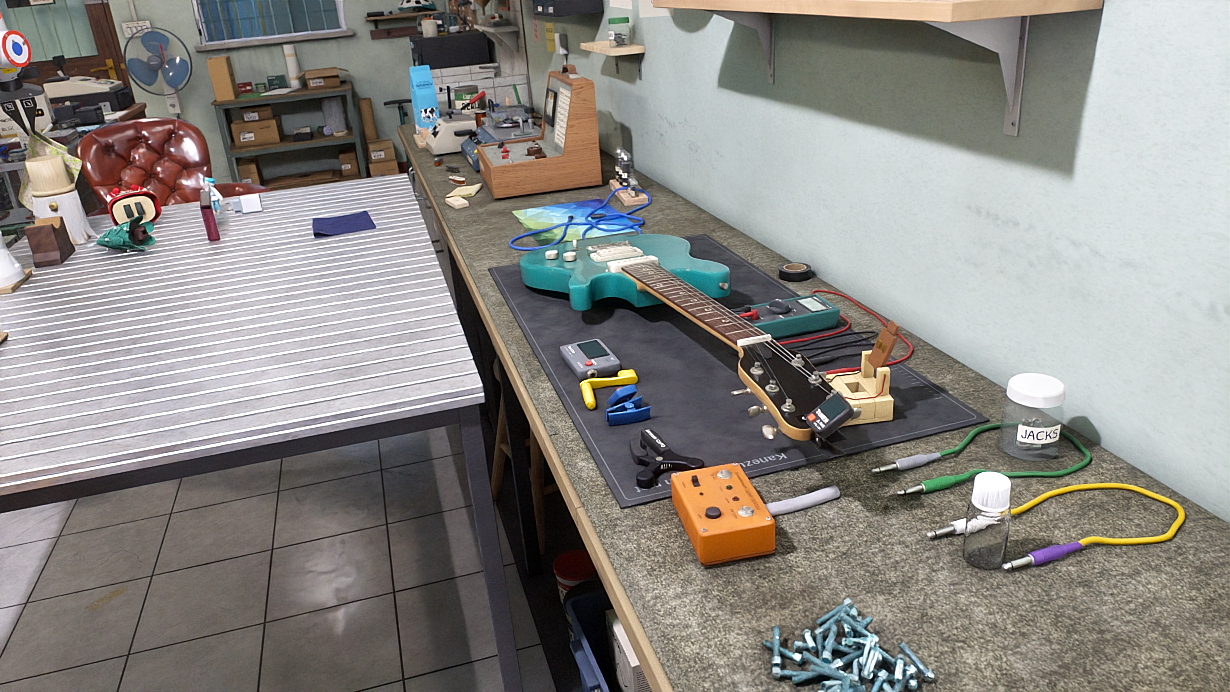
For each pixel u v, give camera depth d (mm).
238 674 1883
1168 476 923
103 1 5720
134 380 1350
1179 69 823
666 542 902
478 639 1934
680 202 2175
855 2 999
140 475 1148
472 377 1259
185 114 6115
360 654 1916
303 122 6362
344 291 1663
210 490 2608
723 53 1830
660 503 968
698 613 799
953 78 1143
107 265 1967
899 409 1115
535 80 3738
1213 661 695
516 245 1936
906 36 1223
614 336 1407
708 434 1094
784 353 1012
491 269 1779
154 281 1822
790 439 1067
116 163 3303
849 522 909
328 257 1884
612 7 2508
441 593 2090
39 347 1510
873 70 1316
